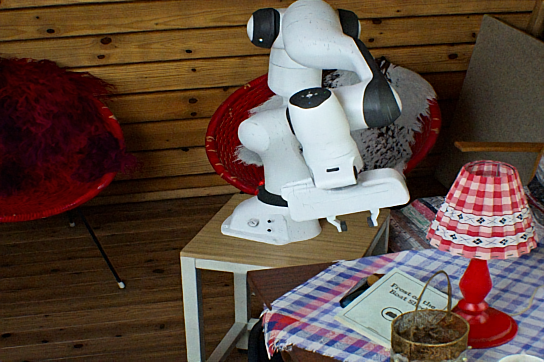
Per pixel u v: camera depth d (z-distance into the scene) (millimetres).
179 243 3751
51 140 3505
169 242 3759
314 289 2094
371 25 3939
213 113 3979
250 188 3353
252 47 3877
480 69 3993
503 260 2207
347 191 1875
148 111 3914
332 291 2086
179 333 3171
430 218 2897
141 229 3859
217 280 3491
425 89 3471
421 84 3484
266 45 2209
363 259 2210
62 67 3751
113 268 3414
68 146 3493
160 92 3896
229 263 2478
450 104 4192
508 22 4062
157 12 3724
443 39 4037
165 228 3867
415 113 3498
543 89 3572
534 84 3628
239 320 3003
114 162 3338
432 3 3947
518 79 3730
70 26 3677
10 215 3162
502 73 3837
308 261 2450
